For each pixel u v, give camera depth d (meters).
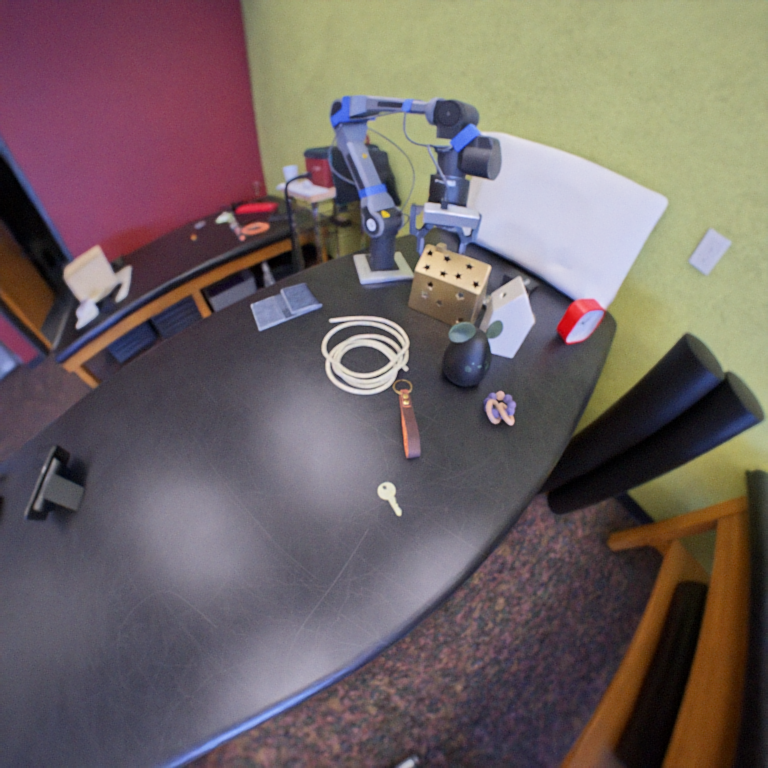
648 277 0.509
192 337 0.512
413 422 0.372
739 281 0.270
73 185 0.974
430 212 0.363
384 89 0.787
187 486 0.316
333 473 0.346
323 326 0.528
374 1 0.455
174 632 0.180
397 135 0.928
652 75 0.196
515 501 0.318
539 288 0.656
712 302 0.356
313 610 0.231
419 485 0.336
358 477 0.343
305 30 0.727
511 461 0.355
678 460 0.390
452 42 0.463
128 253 1.722
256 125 1.733
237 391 0.426
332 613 0.231
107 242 1.498
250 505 0.310
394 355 0.473
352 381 0.436
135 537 0.251
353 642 0.209
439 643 0.632
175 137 1.347
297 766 0.287
